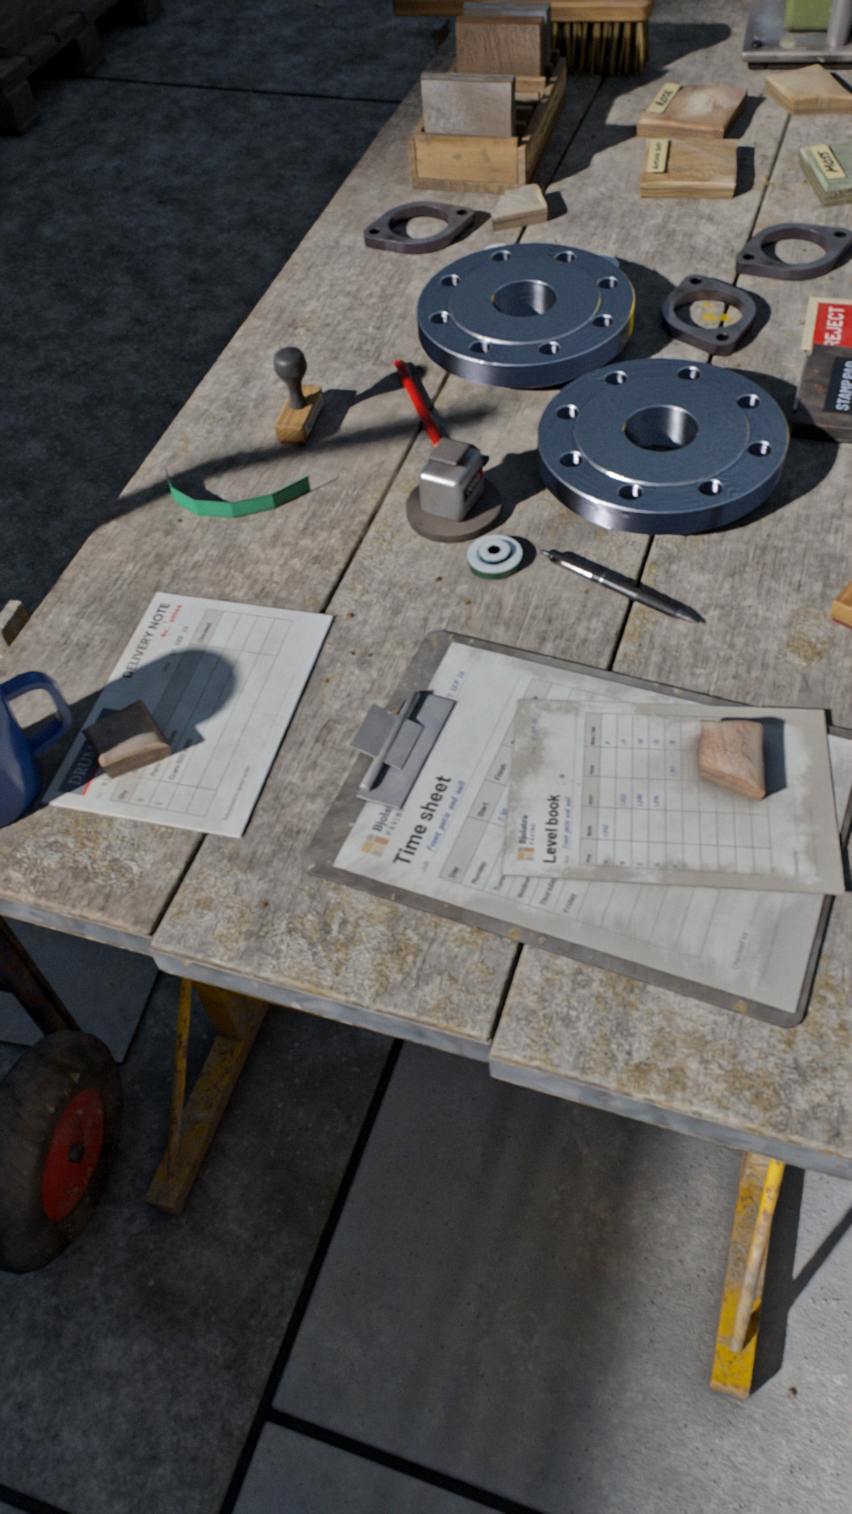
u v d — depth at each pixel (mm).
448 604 924
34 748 836
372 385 1107
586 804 791
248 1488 1252
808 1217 1371
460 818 793
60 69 3436
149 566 978
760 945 719
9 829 823
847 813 773
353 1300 1354
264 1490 1249
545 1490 1230
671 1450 1243
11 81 3162
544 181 1311
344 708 867
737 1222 1343
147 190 2999
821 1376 1273
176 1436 1286
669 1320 1316
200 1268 1388
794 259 1178
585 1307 1331
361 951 742
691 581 918
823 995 701
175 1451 1277
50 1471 1276
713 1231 1369
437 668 880
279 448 1060
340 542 978
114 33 3599
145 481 1046
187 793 827
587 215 1261
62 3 3319
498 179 1289
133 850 804
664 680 859
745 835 766
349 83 3277
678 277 1176
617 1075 680
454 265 1150
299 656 899
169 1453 1277
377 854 781
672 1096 670
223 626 925
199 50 3481
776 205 1241
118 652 920
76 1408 1310
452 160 1287
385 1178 1435
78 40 3350
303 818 809
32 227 2927
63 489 2296
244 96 3279
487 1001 715
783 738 812
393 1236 1393
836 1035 685
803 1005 694
